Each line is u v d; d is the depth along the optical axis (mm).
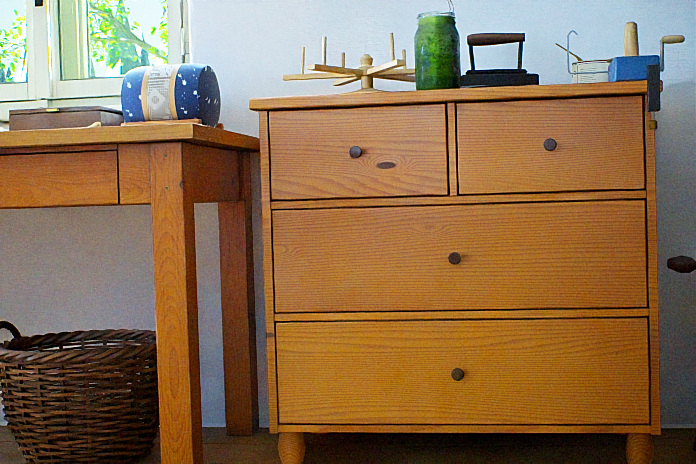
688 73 2485
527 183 2130
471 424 2177
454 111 2153
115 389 2238
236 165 2533
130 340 2725
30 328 2767
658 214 2507
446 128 2161
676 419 2517
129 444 2294
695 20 2478
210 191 2309
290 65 2634
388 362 2188
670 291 2509
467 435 2515
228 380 2579
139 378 2288
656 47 2494
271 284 2225
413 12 2582
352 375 2200
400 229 2174
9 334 2777
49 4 2828
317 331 2209
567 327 2128
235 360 2574
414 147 2164
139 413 2287
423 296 2171
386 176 2175
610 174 2104
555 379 2135
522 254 2137
